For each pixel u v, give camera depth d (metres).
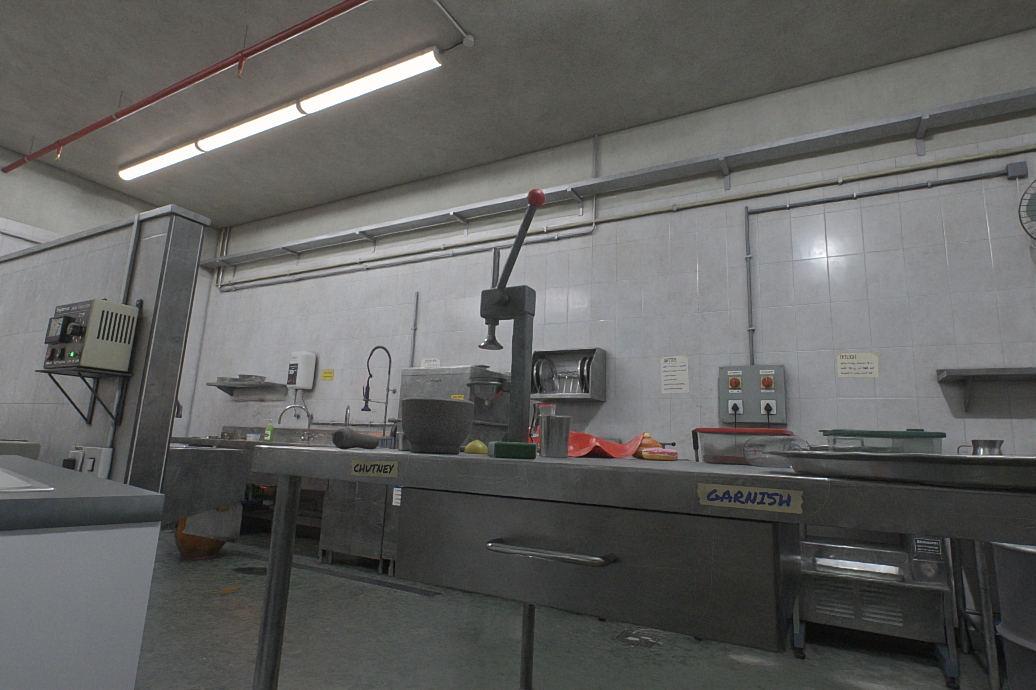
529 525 0.691
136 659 0.569
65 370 1.757
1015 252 3.050
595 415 4.060
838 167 3.573
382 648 2.487
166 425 1.874
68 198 5.551
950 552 2.945
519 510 0.702
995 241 3.103
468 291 4.847
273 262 6.280
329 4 3.265
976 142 3.234
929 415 3.100
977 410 3.002
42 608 0.518
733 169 3.905
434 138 4.643
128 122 4.615
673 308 3.927
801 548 2.898
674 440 3.751
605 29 3.360
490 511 0.722
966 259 3.152
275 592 0.909
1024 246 3.036
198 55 3.758
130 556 0.573
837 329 3.402
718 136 4.005
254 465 0.945
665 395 3.838
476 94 4.037
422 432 0.927
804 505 0.541
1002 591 1.411
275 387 5.637
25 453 1.841
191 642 2.453
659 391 3.864
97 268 2.127
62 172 5.518
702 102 4.010
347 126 4.525
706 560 0.585
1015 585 1.357
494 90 3.983
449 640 2.628
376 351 5.246
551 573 0.666
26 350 2.300
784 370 3.468
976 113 3.157
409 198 5.416
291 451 0.908
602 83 3.853
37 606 0.515
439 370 3.930
